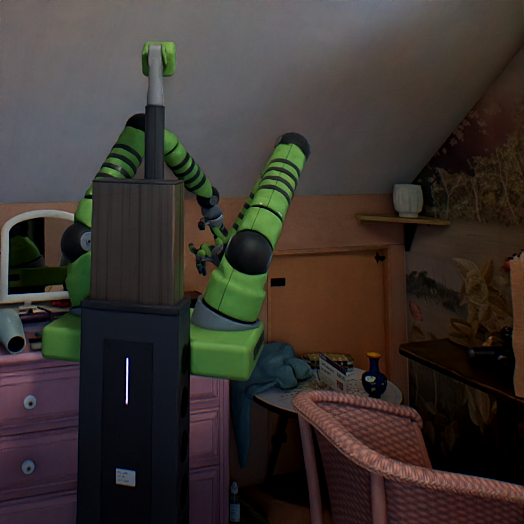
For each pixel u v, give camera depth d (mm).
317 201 3151
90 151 2578
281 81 2551
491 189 2837
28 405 2088
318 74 2571
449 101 2882
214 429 2318
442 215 3078
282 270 3089
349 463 1819
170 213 1651
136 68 2334
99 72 2308
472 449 2860
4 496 2084
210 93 2507
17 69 2216
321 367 2793
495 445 2756
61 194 2718
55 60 2227
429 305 3123
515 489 1696
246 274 1808
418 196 3118
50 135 2467
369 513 1768
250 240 1822
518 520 1747
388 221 3123
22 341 2144
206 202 2342
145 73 1948
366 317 3213
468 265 2928
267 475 2864
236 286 1792
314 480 2038
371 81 2671
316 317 3124
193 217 2937
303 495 2834
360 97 2725
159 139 1851
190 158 2293
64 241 1957
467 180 2956
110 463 1607
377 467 1676
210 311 1793
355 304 3200
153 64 1875
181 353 1621
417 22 2497
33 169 2575
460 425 2924
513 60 2769
